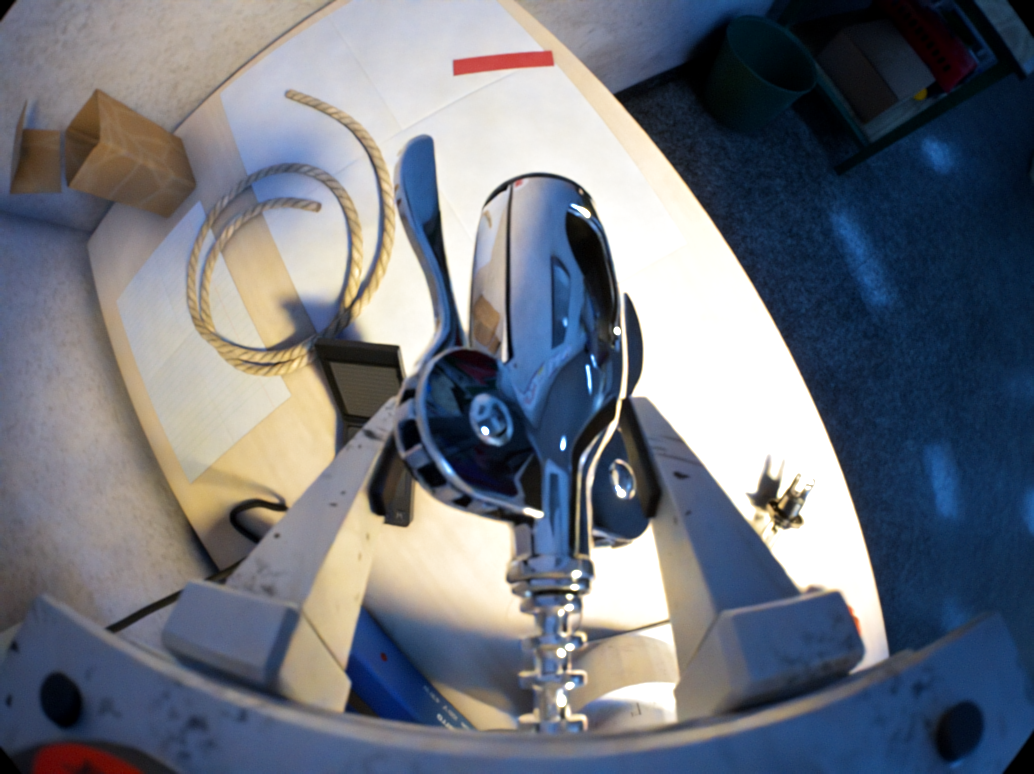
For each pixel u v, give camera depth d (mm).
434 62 334
